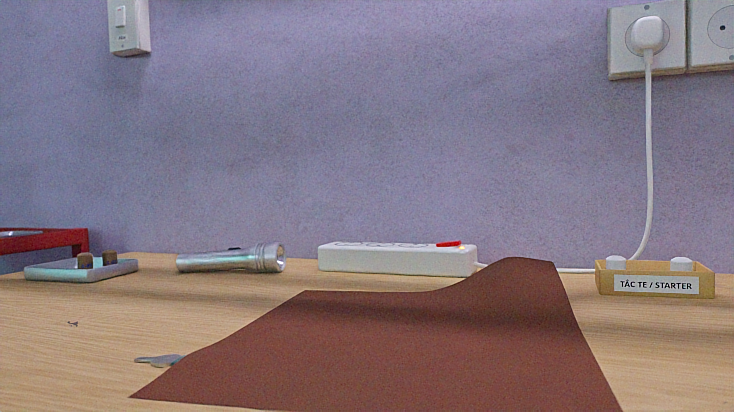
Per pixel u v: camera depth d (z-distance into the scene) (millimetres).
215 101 979
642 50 659
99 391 355
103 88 1091
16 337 488
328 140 892
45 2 1144
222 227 991
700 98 676
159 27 1021
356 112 868
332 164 892
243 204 969
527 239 773
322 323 503
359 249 758
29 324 533
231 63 960
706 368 360
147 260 954
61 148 1152
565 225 751
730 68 651
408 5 822
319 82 891
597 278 607
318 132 898
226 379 368
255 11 933
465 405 315
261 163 948
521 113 765
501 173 782
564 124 743
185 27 996
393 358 400
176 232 1037
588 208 738
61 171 1157
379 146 856
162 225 1050
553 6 739
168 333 487
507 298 522
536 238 768
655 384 337
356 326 489
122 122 1075
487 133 786
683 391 324
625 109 711
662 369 361
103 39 1082
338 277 735
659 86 693
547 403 314
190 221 1021
